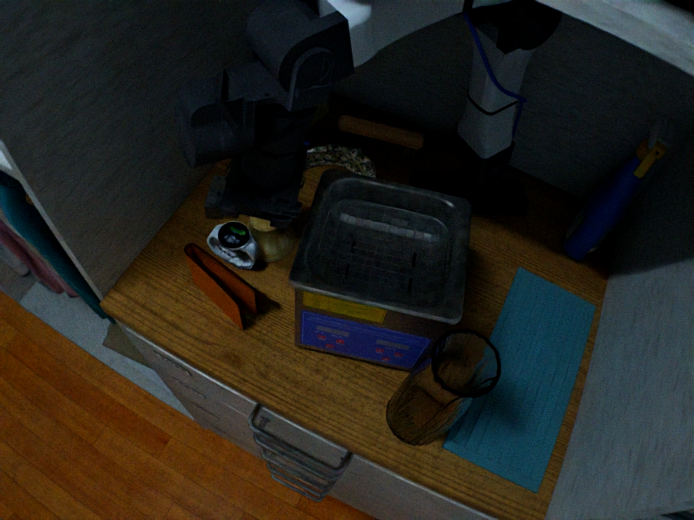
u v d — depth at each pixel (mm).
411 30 397
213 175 781
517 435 597
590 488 479
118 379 1473
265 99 379
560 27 611
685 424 368
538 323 683
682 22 239
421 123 875
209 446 1397
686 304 461
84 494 1274
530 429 602
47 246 896
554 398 627
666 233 585
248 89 380
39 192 458
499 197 795
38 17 355
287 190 498
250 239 652
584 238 710
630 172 622
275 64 353
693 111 594
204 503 1307
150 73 538
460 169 752
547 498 559
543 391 631
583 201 824
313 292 480
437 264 575
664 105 614
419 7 379
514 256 748
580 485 506
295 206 498
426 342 537
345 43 362
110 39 451
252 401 692
